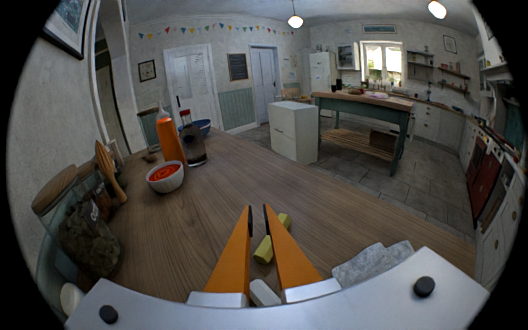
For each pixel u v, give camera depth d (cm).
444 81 165.4
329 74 365.3
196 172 40.1
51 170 12.7
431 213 101.3
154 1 119.3
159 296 12.6
